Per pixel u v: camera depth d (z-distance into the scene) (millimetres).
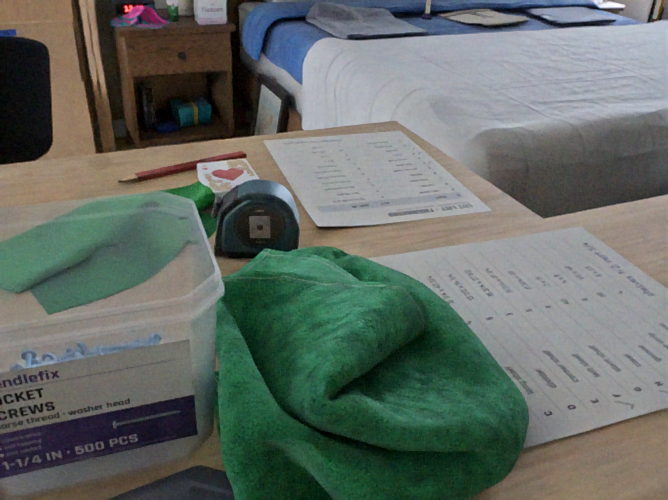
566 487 338
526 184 1371
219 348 334
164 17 2646
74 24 2592
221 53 2629
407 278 440
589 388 404
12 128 1593
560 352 434
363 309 344
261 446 294
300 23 2363
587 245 567
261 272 390
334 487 291
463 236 574
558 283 511
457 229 712
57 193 751
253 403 295
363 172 836
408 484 302
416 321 365
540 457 355
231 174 777
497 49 2060
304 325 351
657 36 2355
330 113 1936
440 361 368
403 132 977
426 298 411
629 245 572
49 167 814
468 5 2682
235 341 329
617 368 422
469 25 2453
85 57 2873
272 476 299
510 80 1736
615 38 2287
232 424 291
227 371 312
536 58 1981
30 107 1606
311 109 2048
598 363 426
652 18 3838
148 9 2532
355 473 290
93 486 327
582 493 335
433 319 394
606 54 2065
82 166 821
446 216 738
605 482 342
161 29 2473
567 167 1400
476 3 2707
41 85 1618
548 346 440
